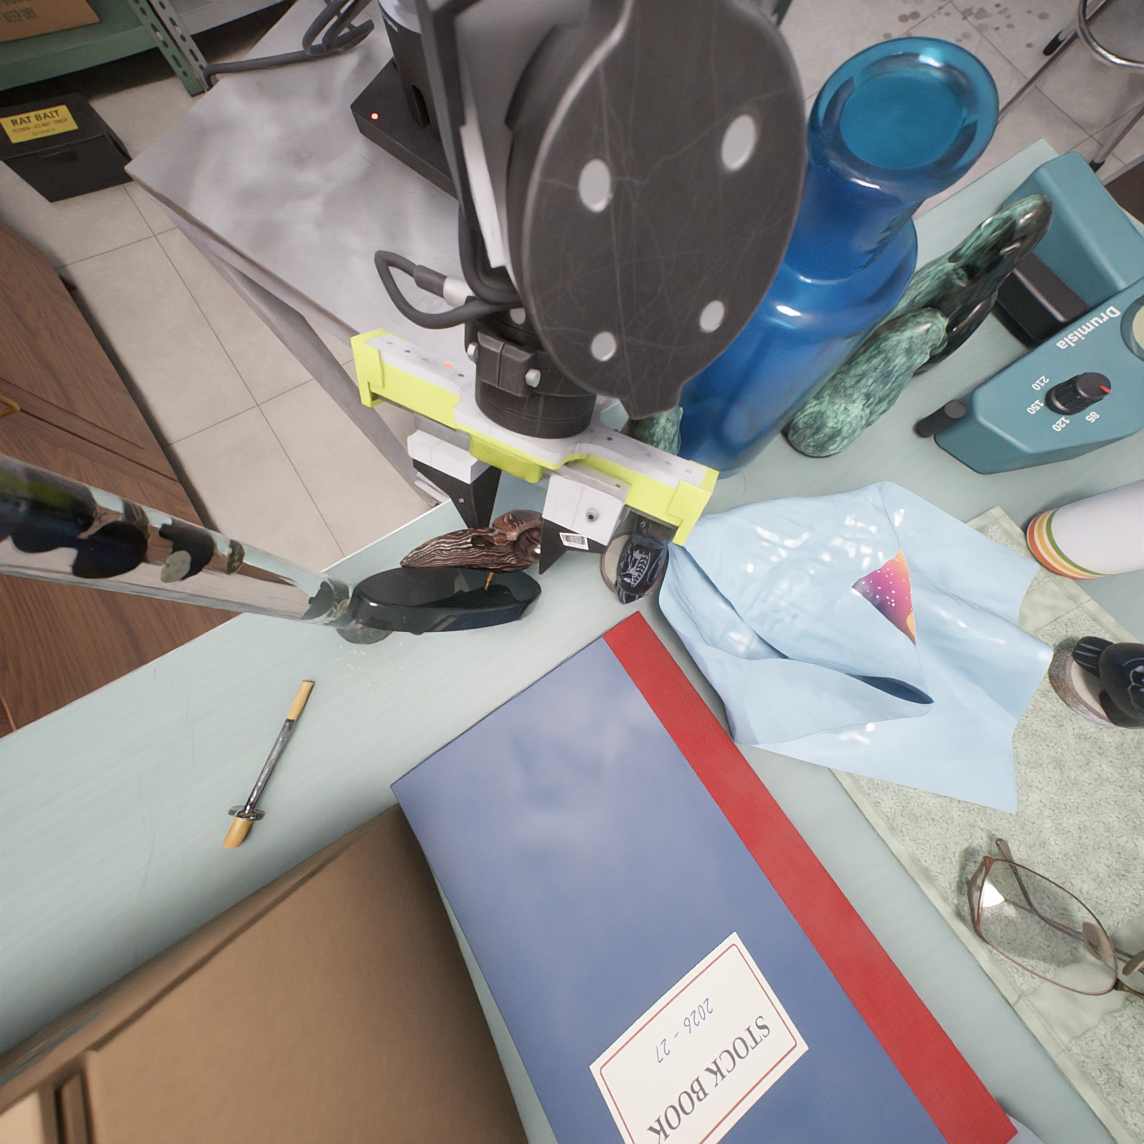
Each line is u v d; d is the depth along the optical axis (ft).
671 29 0.248
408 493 3.937
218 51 4.904
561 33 0.301
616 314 0.339
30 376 3.004
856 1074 0.876
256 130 1.426
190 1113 0.454
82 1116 0.400
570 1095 0.866
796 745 1.048
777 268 0.347
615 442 0.663
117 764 1.061
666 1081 0.869
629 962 0.905
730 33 0.255
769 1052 0.878
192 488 3.942
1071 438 1.099
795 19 5.005
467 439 0.731
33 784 1.055
